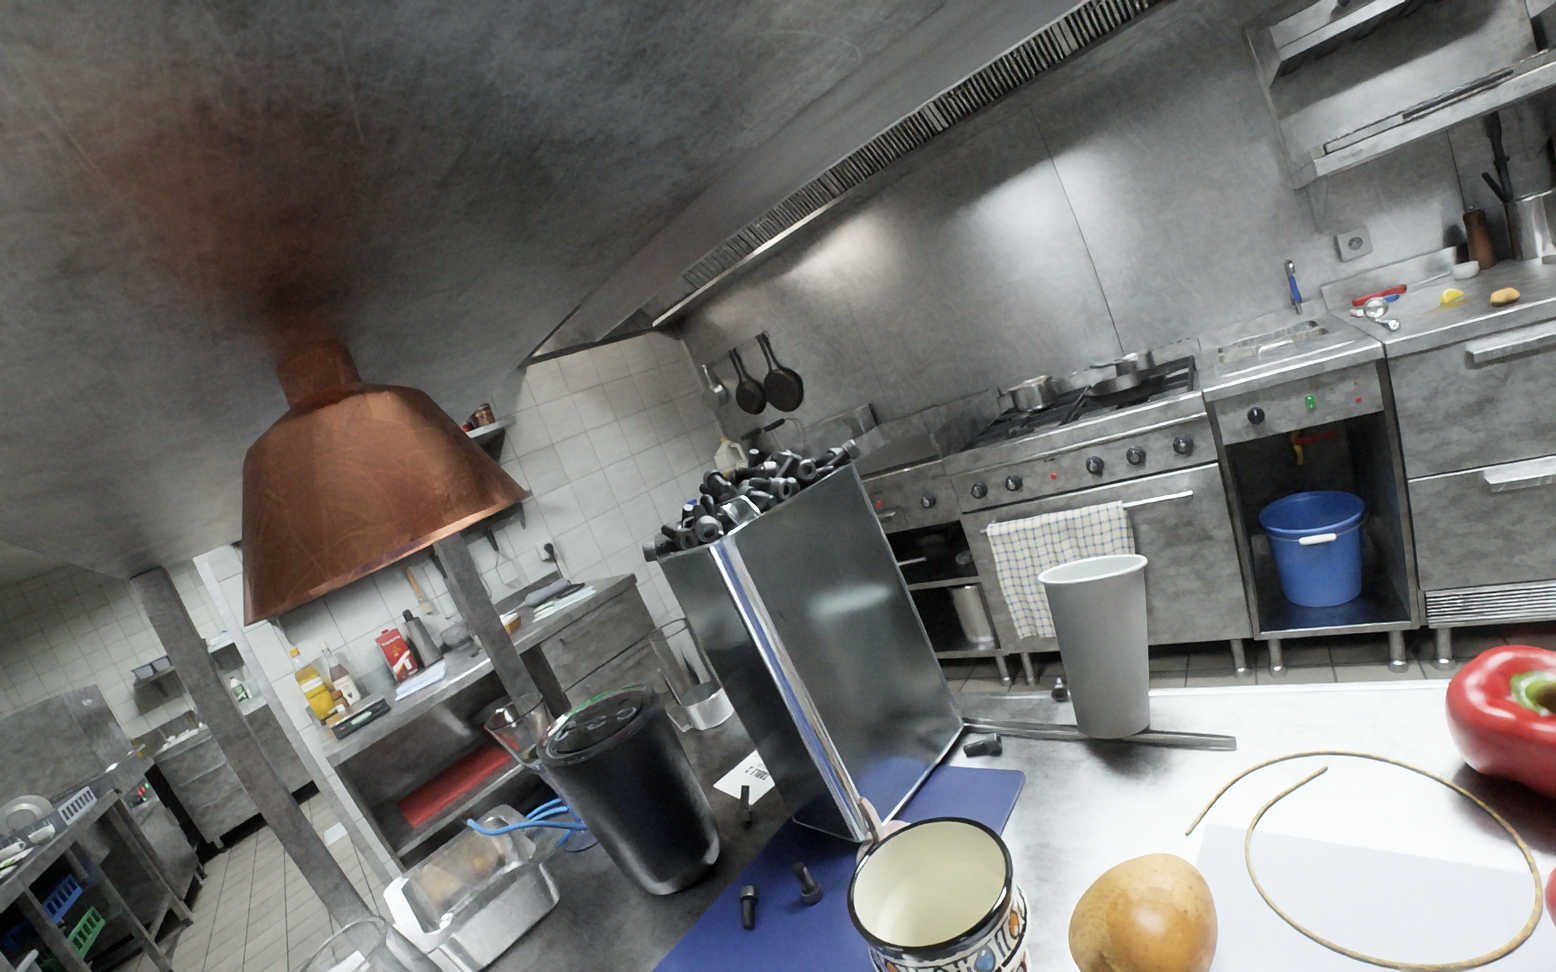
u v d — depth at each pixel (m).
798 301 2.801
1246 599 1.409
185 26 0.078
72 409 0.164
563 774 0.437
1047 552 1.654
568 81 0.146
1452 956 0.188
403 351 0.289
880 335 2.602
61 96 0.076
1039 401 1.966
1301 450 1.318
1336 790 0.288
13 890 1.351
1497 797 0.233
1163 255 1.760
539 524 2.616
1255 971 0.226
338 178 0.137
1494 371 0.899
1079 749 0.439
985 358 2.335
